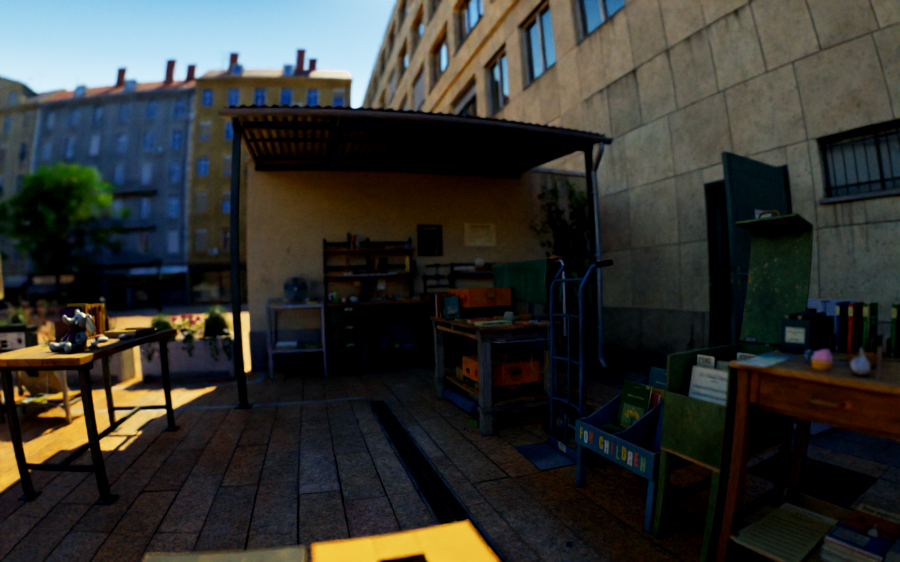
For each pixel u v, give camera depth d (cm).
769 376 107.3
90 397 167.4
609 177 639.8
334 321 500.1
